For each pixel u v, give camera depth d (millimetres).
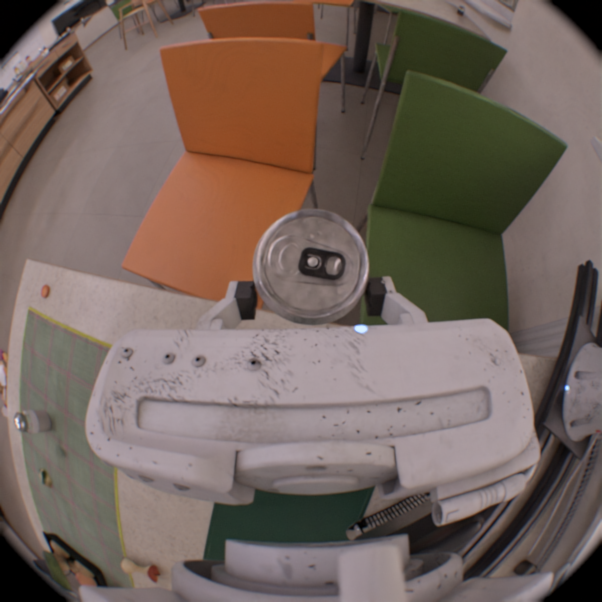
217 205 687
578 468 239
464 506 71
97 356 323
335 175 1238
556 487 223
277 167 713
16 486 760
